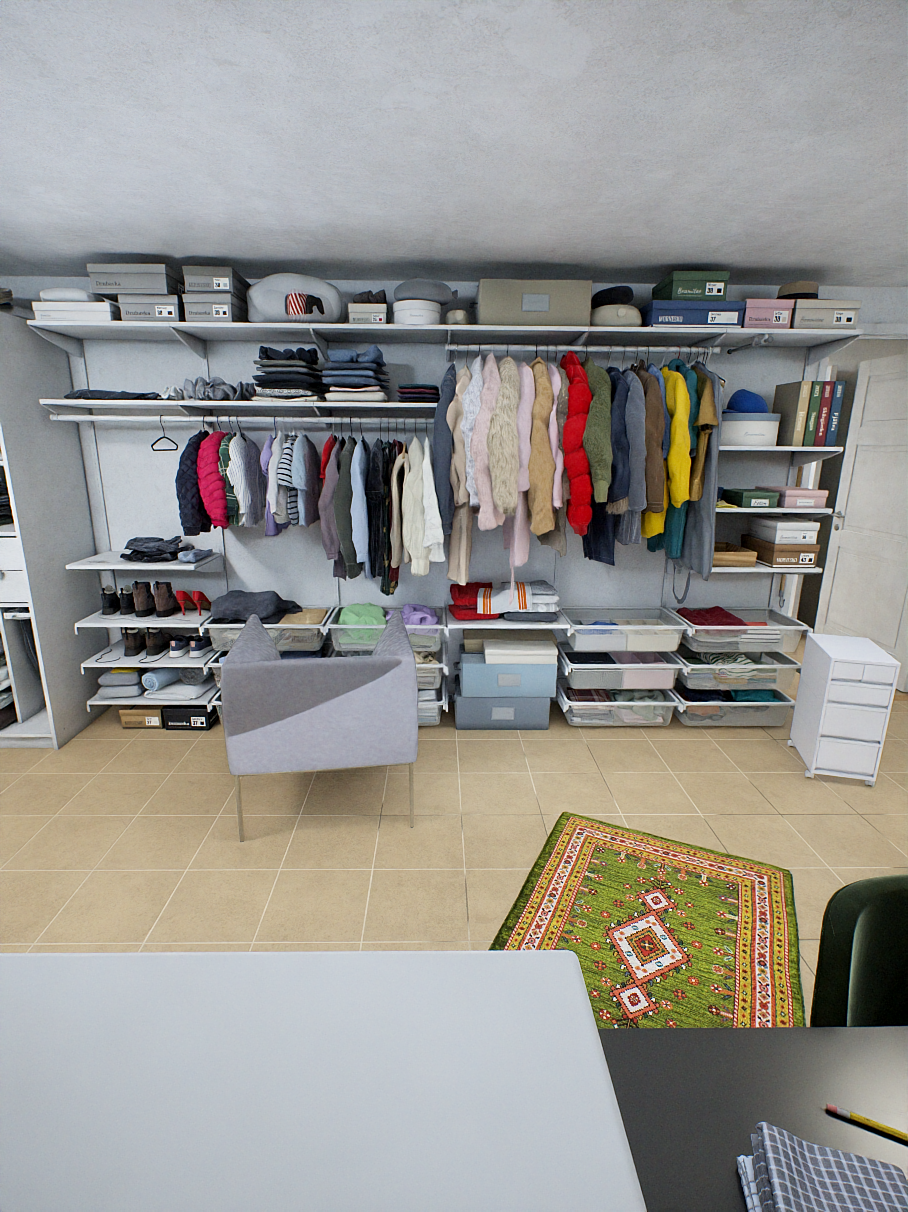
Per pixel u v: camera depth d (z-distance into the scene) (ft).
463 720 10.717
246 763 7.383
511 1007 1.029
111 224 7.490
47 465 9.659
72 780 9.081
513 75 4.380
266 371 9.196
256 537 11.065
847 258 8.612
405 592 11.375
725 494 10.354
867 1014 3.093
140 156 5.682
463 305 10.112
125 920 6.448
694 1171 2.203
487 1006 1.031
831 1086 2.499
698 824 8.155
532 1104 0.879
